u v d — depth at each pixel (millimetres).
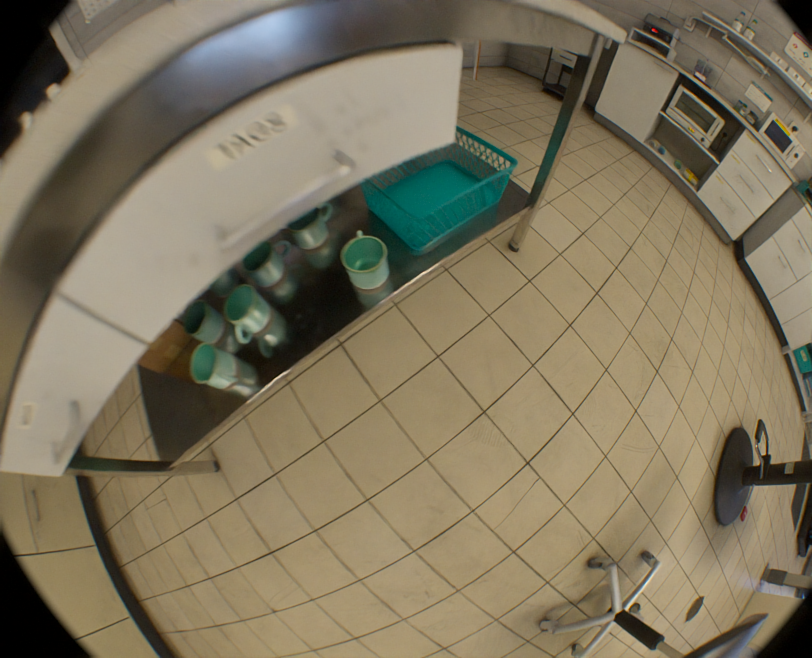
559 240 952
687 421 651
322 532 563
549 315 826
